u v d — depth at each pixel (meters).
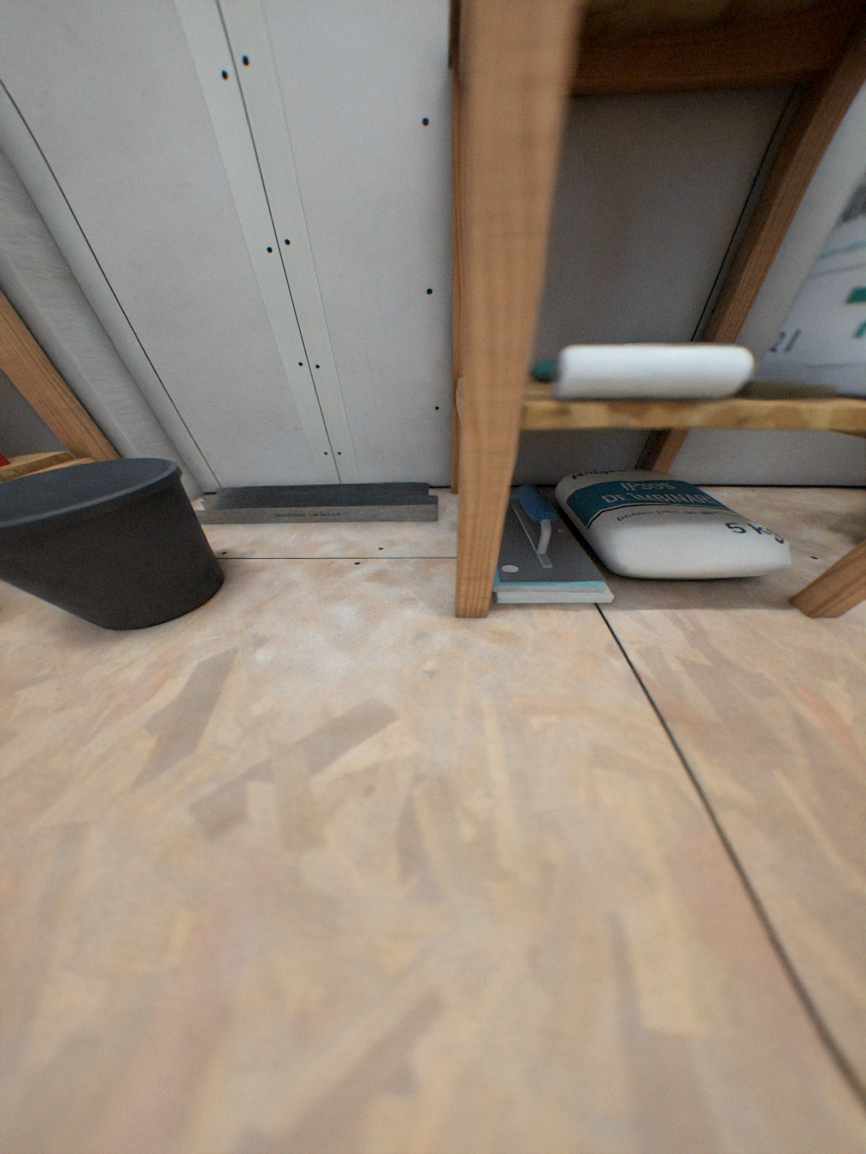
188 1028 0.120
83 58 0.279
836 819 0.178
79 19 0.264
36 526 0.225
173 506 0.316
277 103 0.301
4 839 0.185
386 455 0.651
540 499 0.414
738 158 0.315
